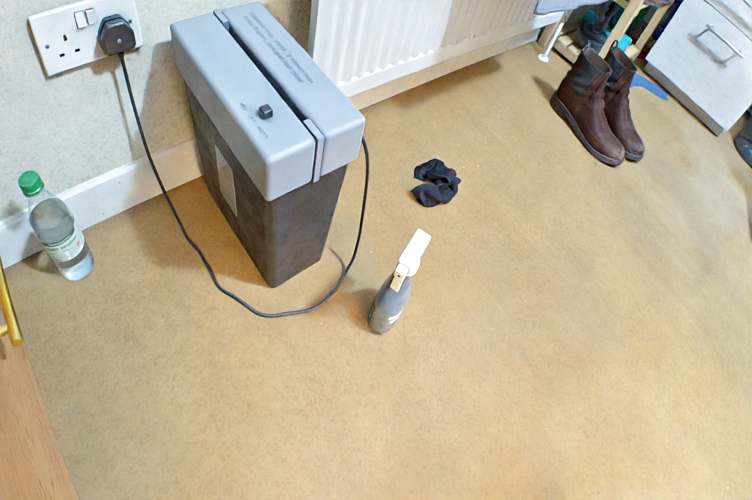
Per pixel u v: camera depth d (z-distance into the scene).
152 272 0.744
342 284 0.811
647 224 1.099
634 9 1.201
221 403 0.653
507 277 0.902
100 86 0.615
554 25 1.431
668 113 1.471
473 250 0.923
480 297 0.861
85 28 0.534
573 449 0.726
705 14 1.318
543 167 1.127
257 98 0.540
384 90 1.113
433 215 0.953
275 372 0.697
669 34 1.446
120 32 0.550
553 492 0.679
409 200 0.963
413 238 0.621
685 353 0.893
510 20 1.099
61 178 0.670
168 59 0.666
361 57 0.818
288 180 0.538
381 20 0.781
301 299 0.777
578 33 1.448
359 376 0.722
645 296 0.958
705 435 0.790
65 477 0.422
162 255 0.765
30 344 0.629
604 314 0.904
